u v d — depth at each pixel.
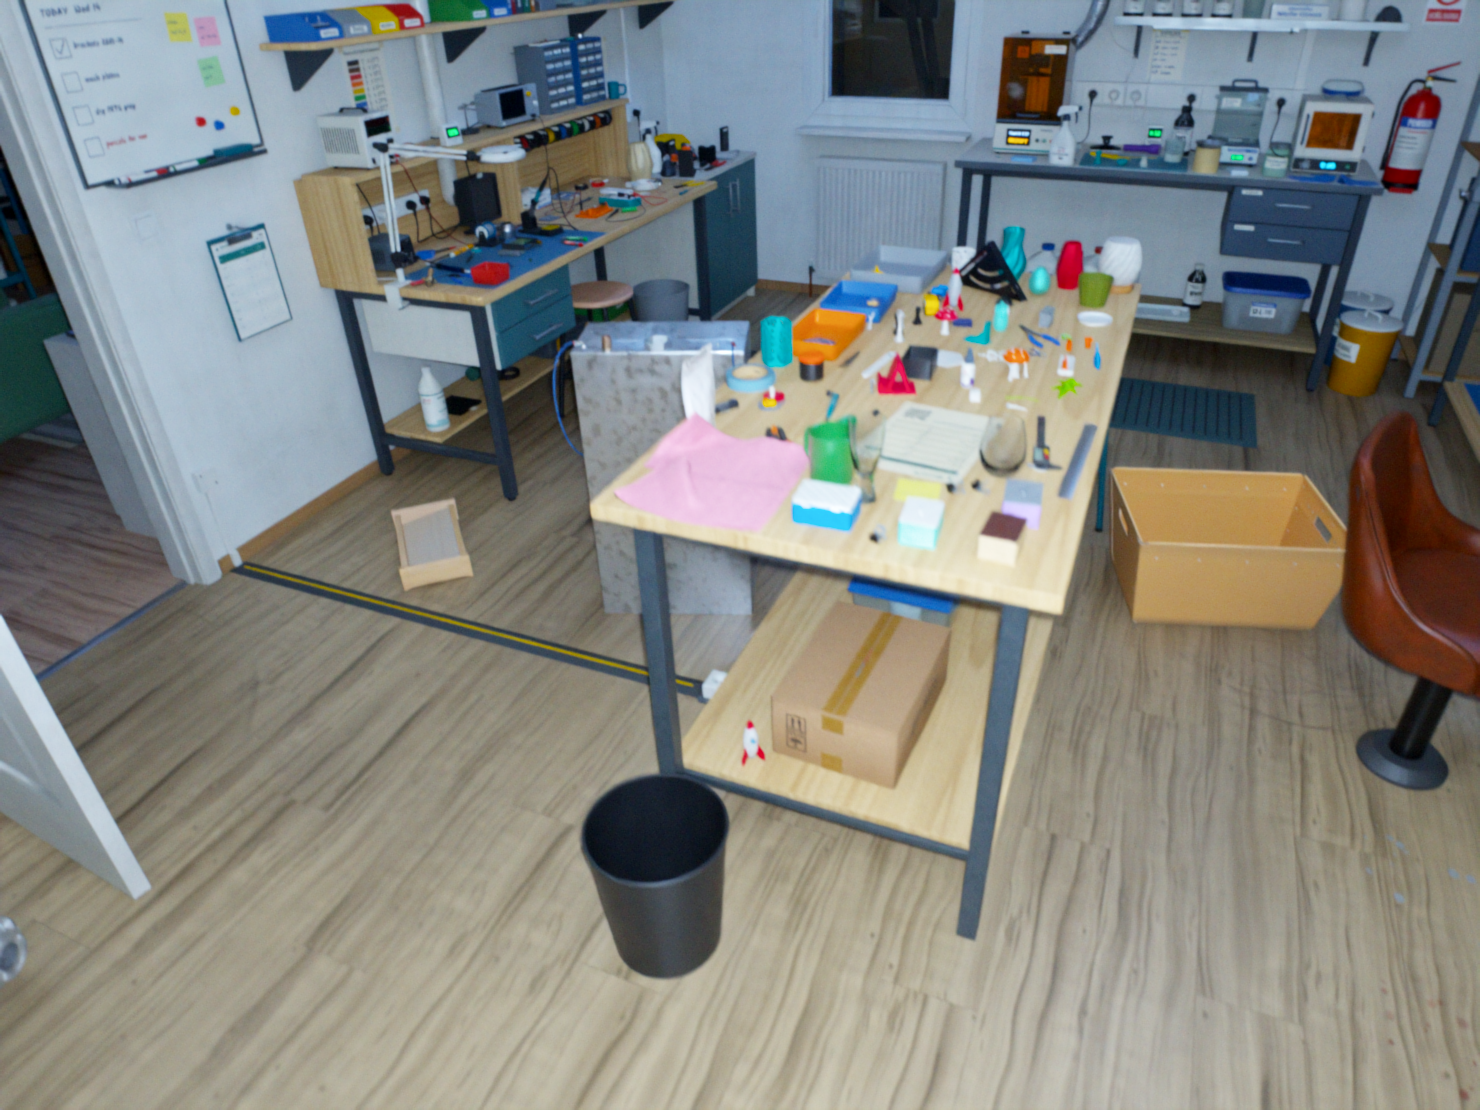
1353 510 1.994
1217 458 3.676
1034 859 2.110
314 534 3.374
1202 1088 1.672
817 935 1.964
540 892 2.071
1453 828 2.137
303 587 3.083
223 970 1.921
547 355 4.207
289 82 3.045
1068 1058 1.728
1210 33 4.142
